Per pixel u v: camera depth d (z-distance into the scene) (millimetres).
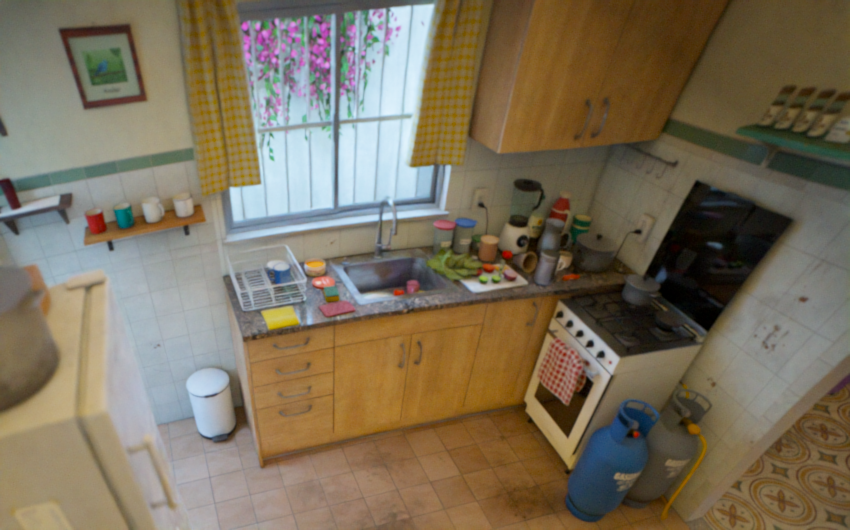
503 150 2081
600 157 2500
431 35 1886
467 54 1963
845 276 1719
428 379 2753
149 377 2917
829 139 1644
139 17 1660
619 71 1943
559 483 2841
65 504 1096
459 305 2359
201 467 2984
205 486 2897
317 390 2614
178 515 1795
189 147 2022
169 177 2094
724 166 1994
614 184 2517
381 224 2465
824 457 2920
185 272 2478
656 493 2556
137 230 2082
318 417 2766
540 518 2699
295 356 2409
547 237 2549
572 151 2439
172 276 2475
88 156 1938
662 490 2542
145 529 1240
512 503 2764
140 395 1469
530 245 2725
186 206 2078
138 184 2079
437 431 3105
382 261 2598
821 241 1759
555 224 2553
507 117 1972
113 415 1001
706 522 2648
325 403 2699
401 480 2880
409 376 2701
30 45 1644
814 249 1780
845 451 2945
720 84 1963
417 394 2823
